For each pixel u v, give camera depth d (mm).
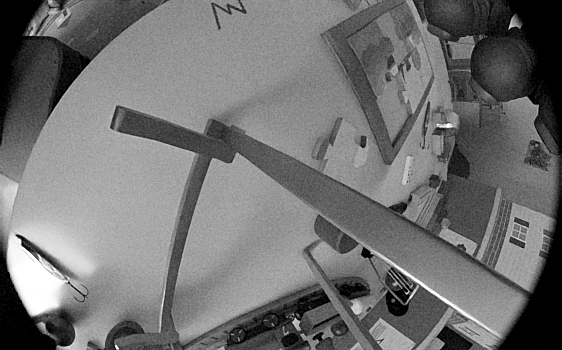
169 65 90
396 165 222
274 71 121
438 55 496
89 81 67
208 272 135
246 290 158
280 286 177
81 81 64
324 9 123
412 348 231
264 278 163
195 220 121
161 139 52
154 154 100
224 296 148
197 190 80
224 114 114
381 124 170
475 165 1651
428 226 366
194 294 134
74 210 76
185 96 100
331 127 154
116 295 98
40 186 57
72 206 75
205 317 145
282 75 124
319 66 135
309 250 180
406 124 200
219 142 68
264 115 126
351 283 235
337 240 139
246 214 138
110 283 95
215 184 122
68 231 74
